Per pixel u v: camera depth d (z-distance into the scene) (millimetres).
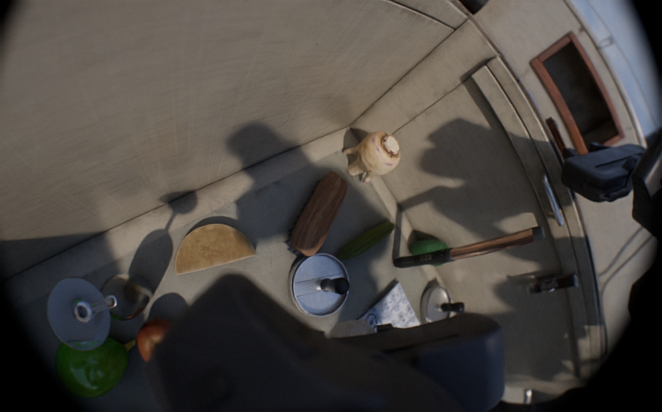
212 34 126
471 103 396
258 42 159
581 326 262
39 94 67
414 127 510
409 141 532
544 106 587
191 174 307
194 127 209
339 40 218
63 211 154
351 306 424
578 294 274
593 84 520
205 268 310
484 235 454
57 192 130
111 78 100
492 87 342
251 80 200
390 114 545
